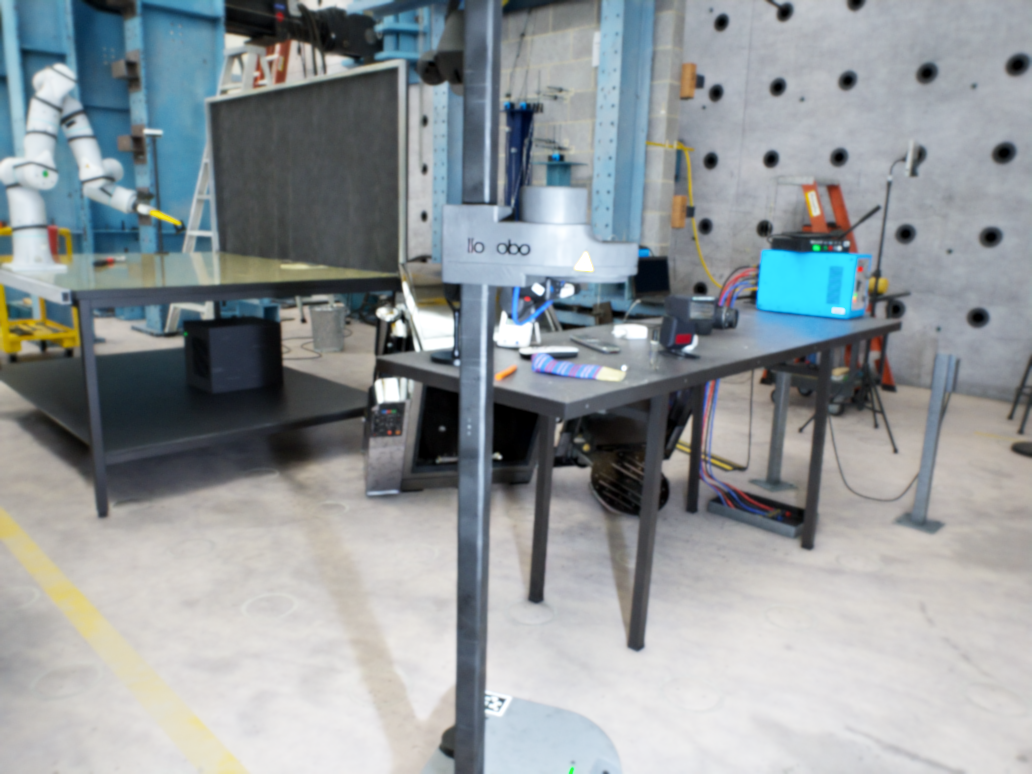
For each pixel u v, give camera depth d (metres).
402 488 2.927
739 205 5.880
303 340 6.303
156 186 4.308
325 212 3.746
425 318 2.585
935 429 2.692
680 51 4.807
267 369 3.640
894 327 2.634
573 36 5.231
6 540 2.442
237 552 2.409
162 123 6.140
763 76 5.610
